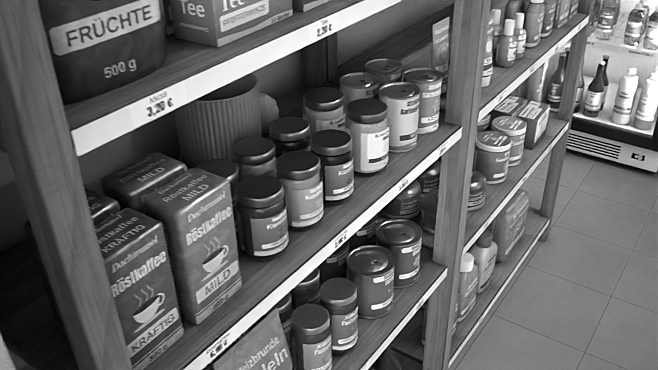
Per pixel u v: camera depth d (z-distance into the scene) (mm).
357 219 1002
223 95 1166
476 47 1205
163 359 755
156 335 739
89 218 562
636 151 2721
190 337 785
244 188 877
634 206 2541
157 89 589
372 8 852
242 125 1063
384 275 1265
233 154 973
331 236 960
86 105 560
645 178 2723
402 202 1591
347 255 1310
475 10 1149
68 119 536
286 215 902
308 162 935
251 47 681
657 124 2595
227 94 1164
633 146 2719
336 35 1443
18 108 474
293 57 1421
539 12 1591
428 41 1694
